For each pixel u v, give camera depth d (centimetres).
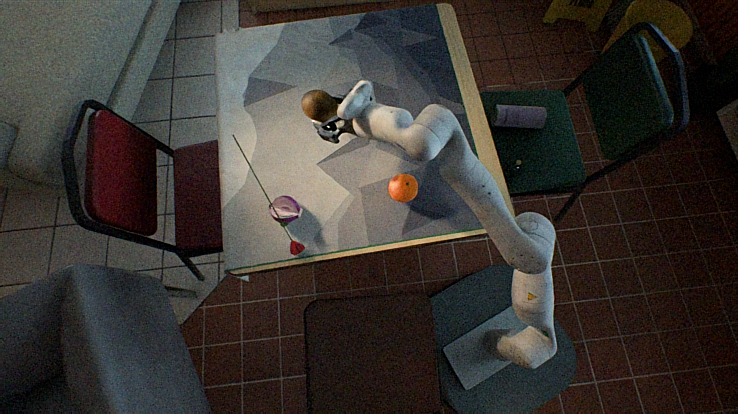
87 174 96.5
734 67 164.7
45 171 137.5
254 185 101.9
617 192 180.1
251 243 97.0
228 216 98.8
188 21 211.0
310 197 100.8
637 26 112.1
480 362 128.2
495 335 120.5
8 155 138.0
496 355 122.0
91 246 171.5
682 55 204.6
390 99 110.2
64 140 93.1
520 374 128.0
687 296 165.2
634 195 179.6
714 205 178.2
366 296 120.4
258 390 153.4
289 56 114.8
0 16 153.1
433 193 101.3
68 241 172.2
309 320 117.7
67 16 154.0
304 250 96.4
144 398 95.0
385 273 168.2
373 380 112.5
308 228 98.2
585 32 209.2
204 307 163.5
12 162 137.0
